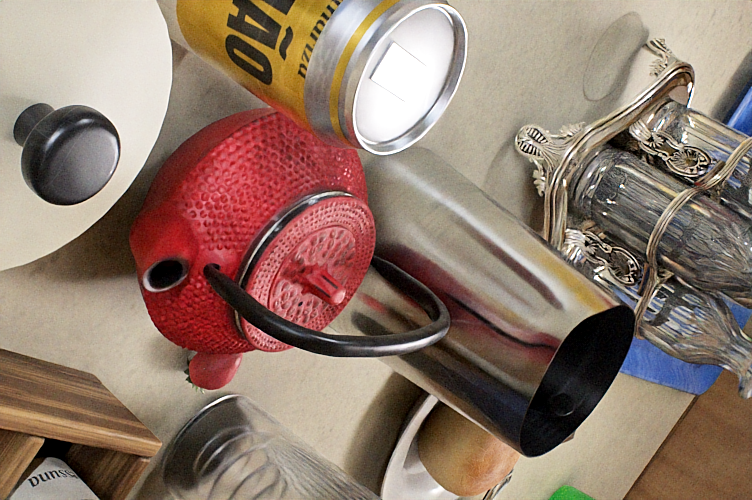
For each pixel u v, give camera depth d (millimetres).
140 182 496
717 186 712
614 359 616
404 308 579
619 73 769
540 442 606
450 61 399
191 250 448
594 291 565
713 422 1344
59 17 288
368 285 590
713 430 1342
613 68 759
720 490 1321
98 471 512
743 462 1318
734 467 1321
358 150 600
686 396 1309
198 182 455
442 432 797
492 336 554
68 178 286
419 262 577
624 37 748
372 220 499
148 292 472
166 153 498
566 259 586
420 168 612
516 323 551
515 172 736
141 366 562
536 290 558
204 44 405
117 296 523
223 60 402
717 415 1344
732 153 707
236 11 385
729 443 1330
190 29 407
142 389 573
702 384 1276
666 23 781
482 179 710
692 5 796
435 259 575
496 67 655
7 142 295
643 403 1202
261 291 466
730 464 1324
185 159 464
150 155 492
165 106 335
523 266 568
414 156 620
